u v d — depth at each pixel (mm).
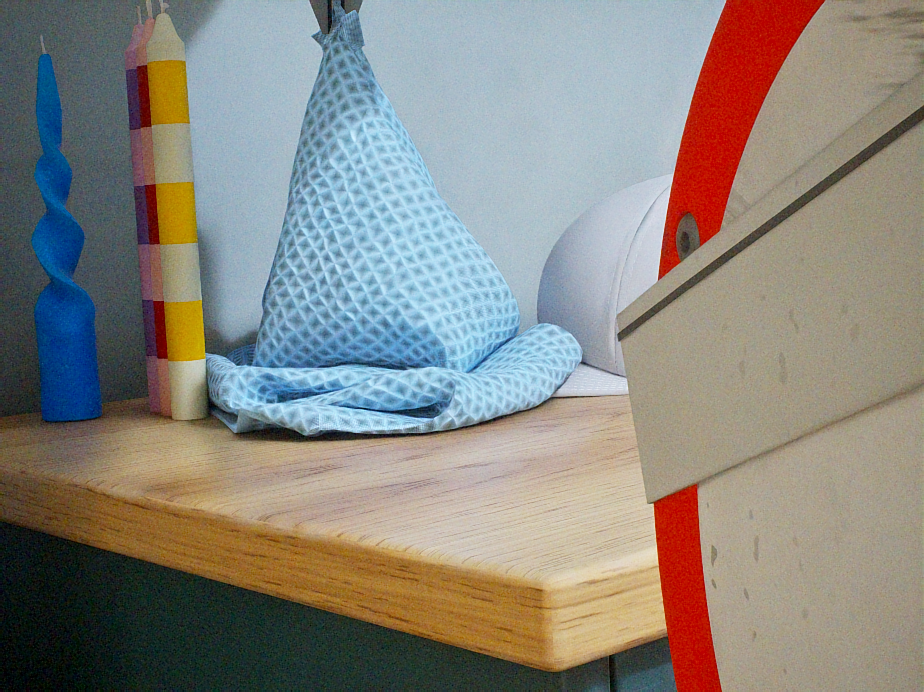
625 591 447
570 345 795
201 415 796
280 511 543
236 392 753
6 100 879
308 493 574
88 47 910
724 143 139
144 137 801
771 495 135
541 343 791
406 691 506
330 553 504
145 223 821
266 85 992
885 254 114
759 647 140
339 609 504
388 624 485
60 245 811
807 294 125
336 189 791
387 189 789
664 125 1239
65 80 902
